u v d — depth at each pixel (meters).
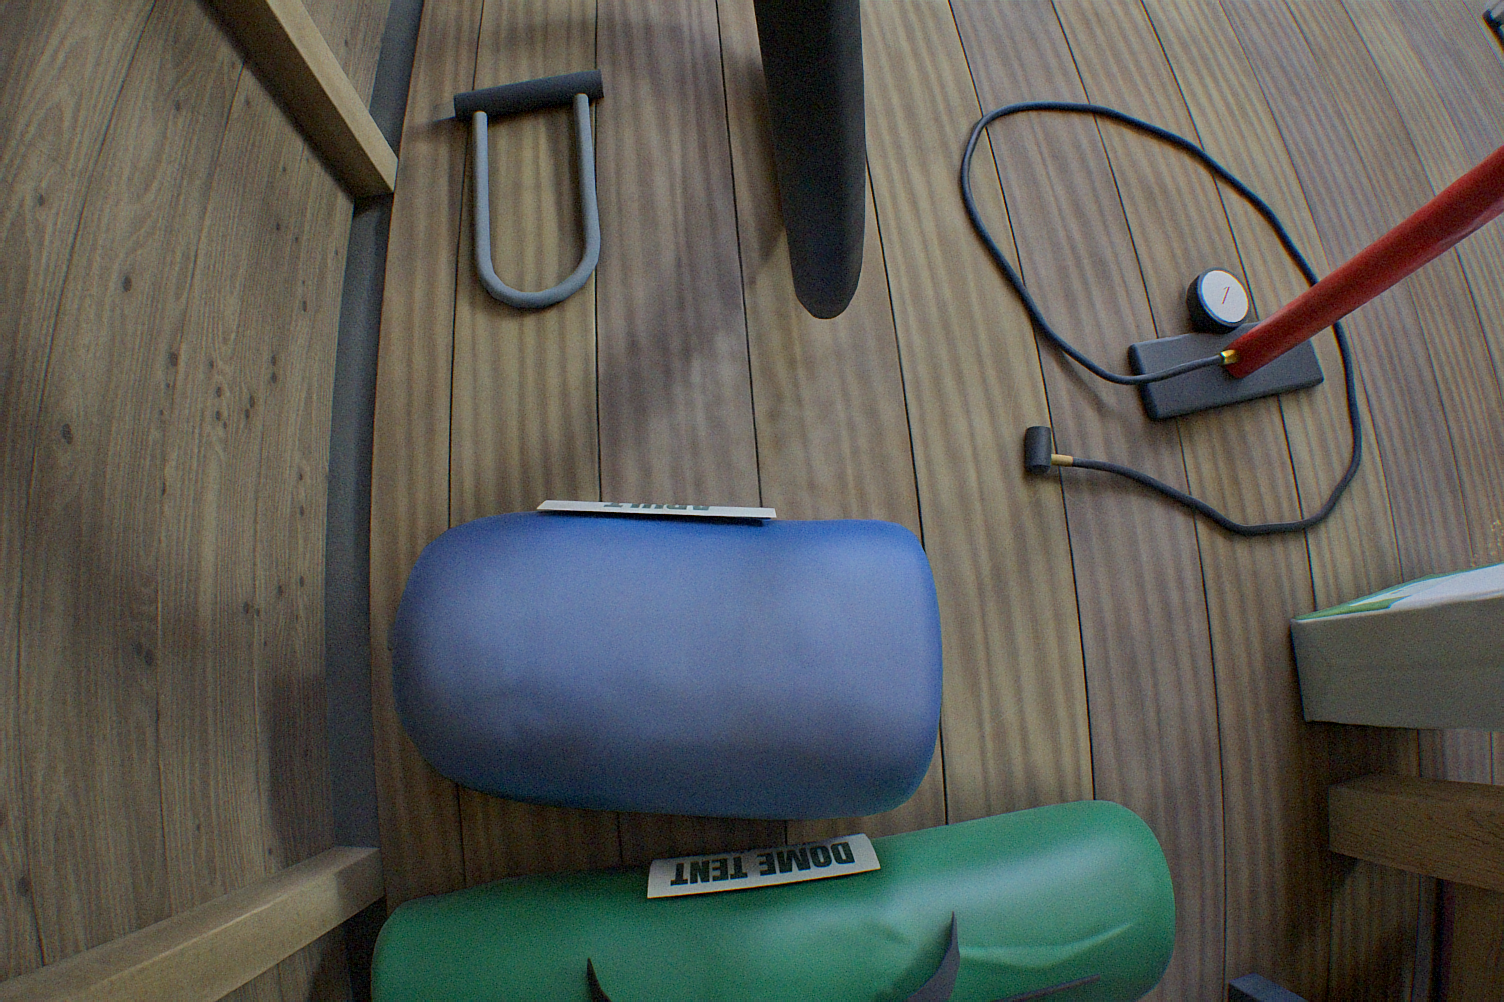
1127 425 0.700
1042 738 0.638
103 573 0.379
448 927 0.487
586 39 0.803
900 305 0.726
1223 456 0.693
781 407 0.705
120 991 0.278
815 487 0.689
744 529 0.517
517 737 0.450
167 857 0.395
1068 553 0.673
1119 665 0.651
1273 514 0.680
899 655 0.449
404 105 0.803
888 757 0.450
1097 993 0.443
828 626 0.455
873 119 0.774
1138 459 0.693
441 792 0.632
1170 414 0.688
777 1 0.247
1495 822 0.400
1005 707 0.645
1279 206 0.758
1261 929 0.590
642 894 0.504
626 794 0.469
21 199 0.307
